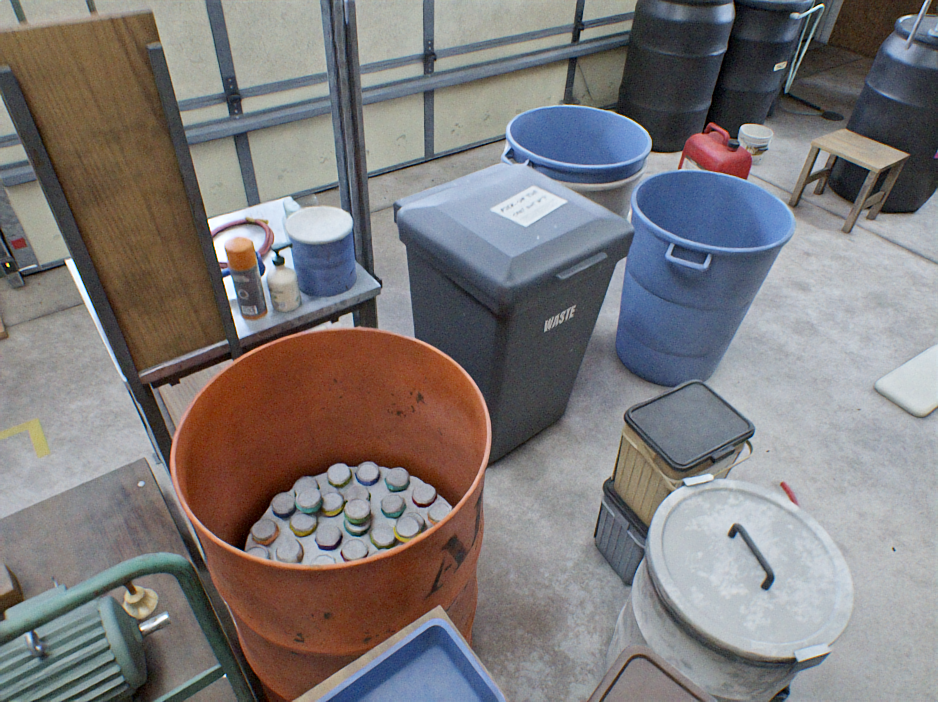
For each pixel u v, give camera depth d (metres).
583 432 2.432
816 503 2.236
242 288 1.526
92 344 2.684
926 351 2.804
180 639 1.605
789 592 1.297
